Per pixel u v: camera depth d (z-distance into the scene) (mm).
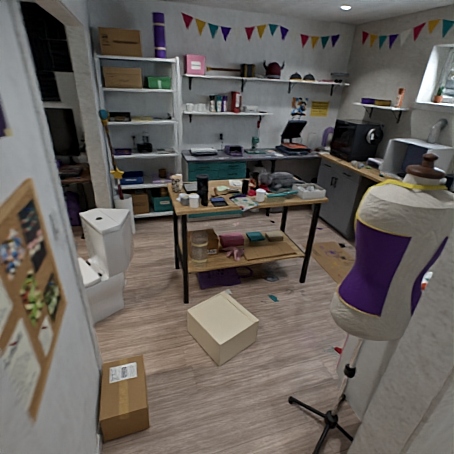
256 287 2730
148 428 1597
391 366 845
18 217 775
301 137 4241
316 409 1729
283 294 2657
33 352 781
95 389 1544
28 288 790
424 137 3048
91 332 1545
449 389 683
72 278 1313
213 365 1969
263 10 3283
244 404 1739
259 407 1727
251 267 3015
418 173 895
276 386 1851
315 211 2454
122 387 1596
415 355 757
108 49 2846
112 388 1588
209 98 3688
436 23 2809
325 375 1935
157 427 1604
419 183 909
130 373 1673
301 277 2786
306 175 4664
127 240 2212
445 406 732
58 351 1022
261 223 3936
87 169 3341
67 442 1020
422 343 733
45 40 2927
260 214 4194
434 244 929
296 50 3725
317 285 2794
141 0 3031
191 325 2135
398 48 3234
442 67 2996
